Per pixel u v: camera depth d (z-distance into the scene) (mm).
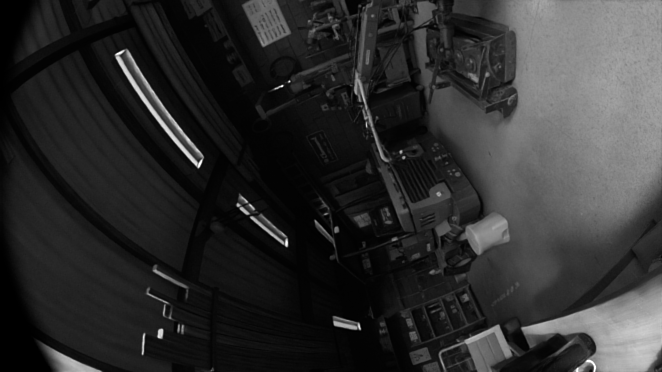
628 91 490
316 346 2315
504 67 1153
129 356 584
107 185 1060
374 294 5486
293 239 4705
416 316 4786
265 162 4064
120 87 1343
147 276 1195
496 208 2246
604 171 749
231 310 1433
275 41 2744
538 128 1201
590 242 922
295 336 2059
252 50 2719
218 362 976
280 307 3031
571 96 835
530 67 1051
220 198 2819
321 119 3803
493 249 2668
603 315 187
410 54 2855
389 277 5730
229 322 1333
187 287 1143
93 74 901
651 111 403
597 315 201
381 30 2378
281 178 4421
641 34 322
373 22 1145
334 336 2898
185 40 2228
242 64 2594
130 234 1205
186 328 919
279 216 4442
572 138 929
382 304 5235
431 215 2477
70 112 670
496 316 3218
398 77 2918
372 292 5539
